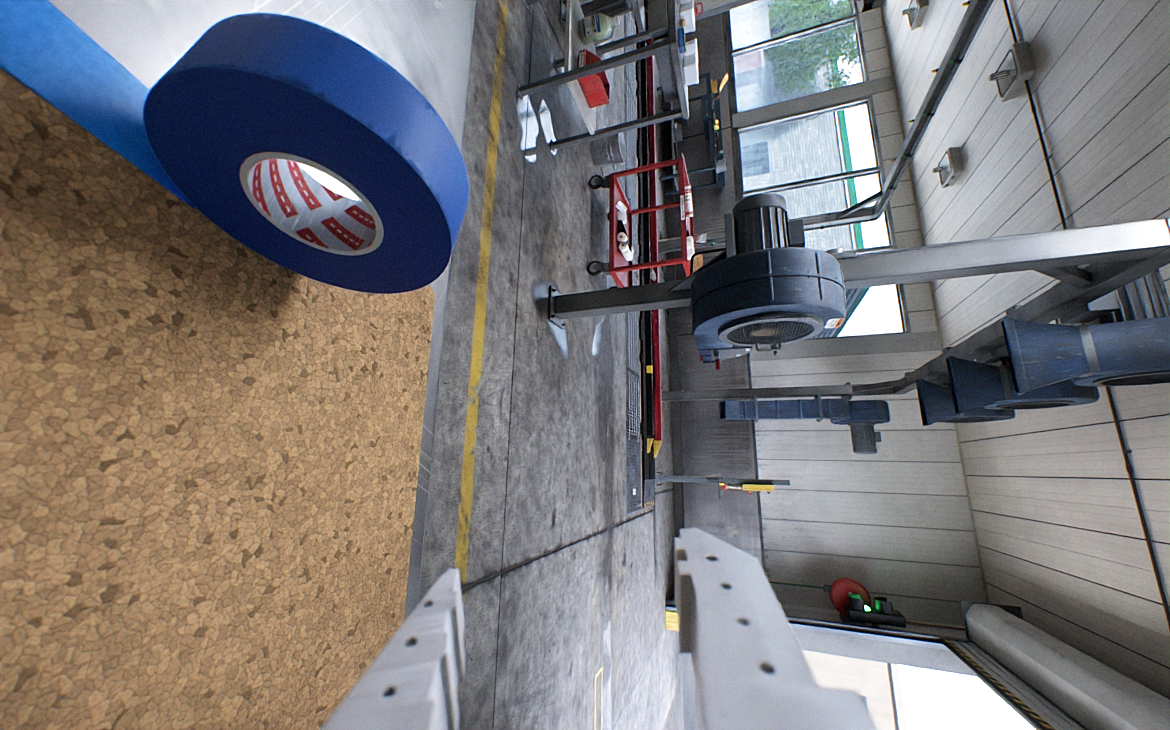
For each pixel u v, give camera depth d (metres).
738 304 1.746
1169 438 2.837
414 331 0.248
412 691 0.065
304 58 0.111
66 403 0.119
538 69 2.783
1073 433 3.665
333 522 0.193
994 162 4.494
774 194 1.988
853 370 6.246
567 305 2.709
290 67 0.108
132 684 0.128
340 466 0.198
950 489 5.556
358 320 0.212
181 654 0.139
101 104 0.129
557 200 2.945
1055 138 3.641
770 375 6.629
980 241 2.043
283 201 0.154
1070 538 3.782
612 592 3.521
